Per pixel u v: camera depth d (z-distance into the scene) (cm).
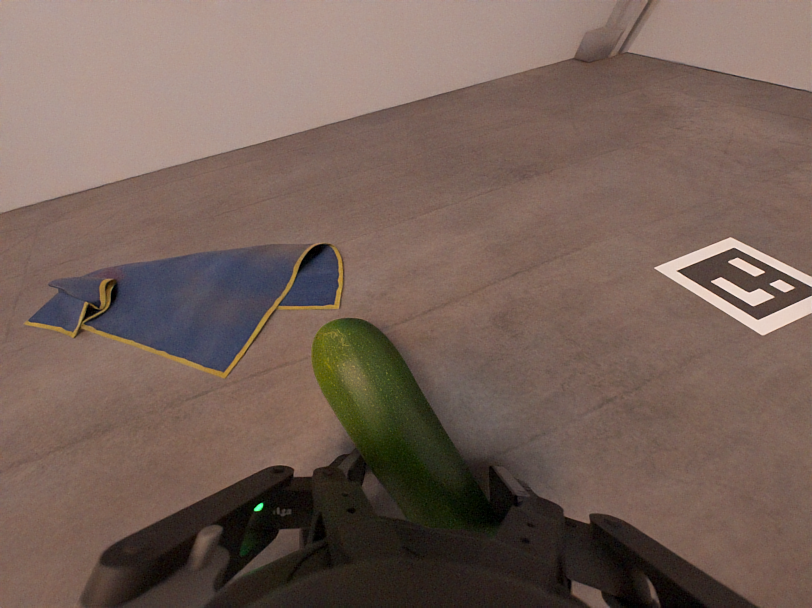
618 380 15.6
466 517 10.2
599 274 19.8
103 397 17.9
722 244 20.3
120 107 27.9
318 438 15.3
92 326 20.6
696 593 5.4
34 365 19.8
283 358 18.3
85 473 15.4
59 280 21.0
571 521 8.6
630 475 13.2
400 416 11.7
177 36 25.1
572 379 15.9
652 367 15.9
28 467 15.9
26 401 18.2
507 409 15.3
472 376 16.5
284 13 26.4
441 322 18.8
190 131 32.1
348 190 28.5
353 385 12.0
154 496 14.5
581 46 41.1
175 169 34.3
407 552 6.0
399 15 30.0
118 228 28.3
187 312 20.1
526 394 15.7
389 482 11.0
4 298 24.0
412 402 12.3
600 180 25.7
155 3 23.0
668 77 36.4
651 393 15.1
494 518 10.8
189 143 33.2
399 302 20.0
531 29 36.7
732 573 11.1
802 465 12.8
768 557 11.3
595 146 28.9
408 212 25.6
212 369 18.2
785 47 30.9
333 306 20.2
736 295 17.9
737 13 32.3
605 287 19.2
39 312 21.1
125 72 25.9
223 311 19.7
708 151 26.7
